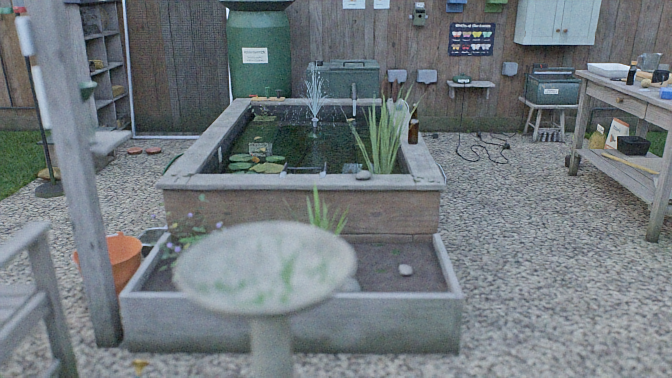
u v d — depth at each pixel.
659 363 2.004
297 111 4.096
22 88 5.017
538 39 4.558
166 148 4.630
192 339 2.033
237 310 1.120
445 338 2.026
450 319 1.994
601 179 3.896
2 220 3.216
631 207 3.407
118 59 4.853
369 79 4.175
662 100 2.771
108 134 2.065
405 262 2.305
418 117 5.100
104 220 3.217
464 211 3.346
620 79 3.315
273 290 1.305
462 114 5.088
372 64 4.283
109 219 3.231
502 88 4.995
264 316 1.139
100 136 2.038
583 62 4.908
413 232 2.504
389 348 2.044
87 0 4.092
